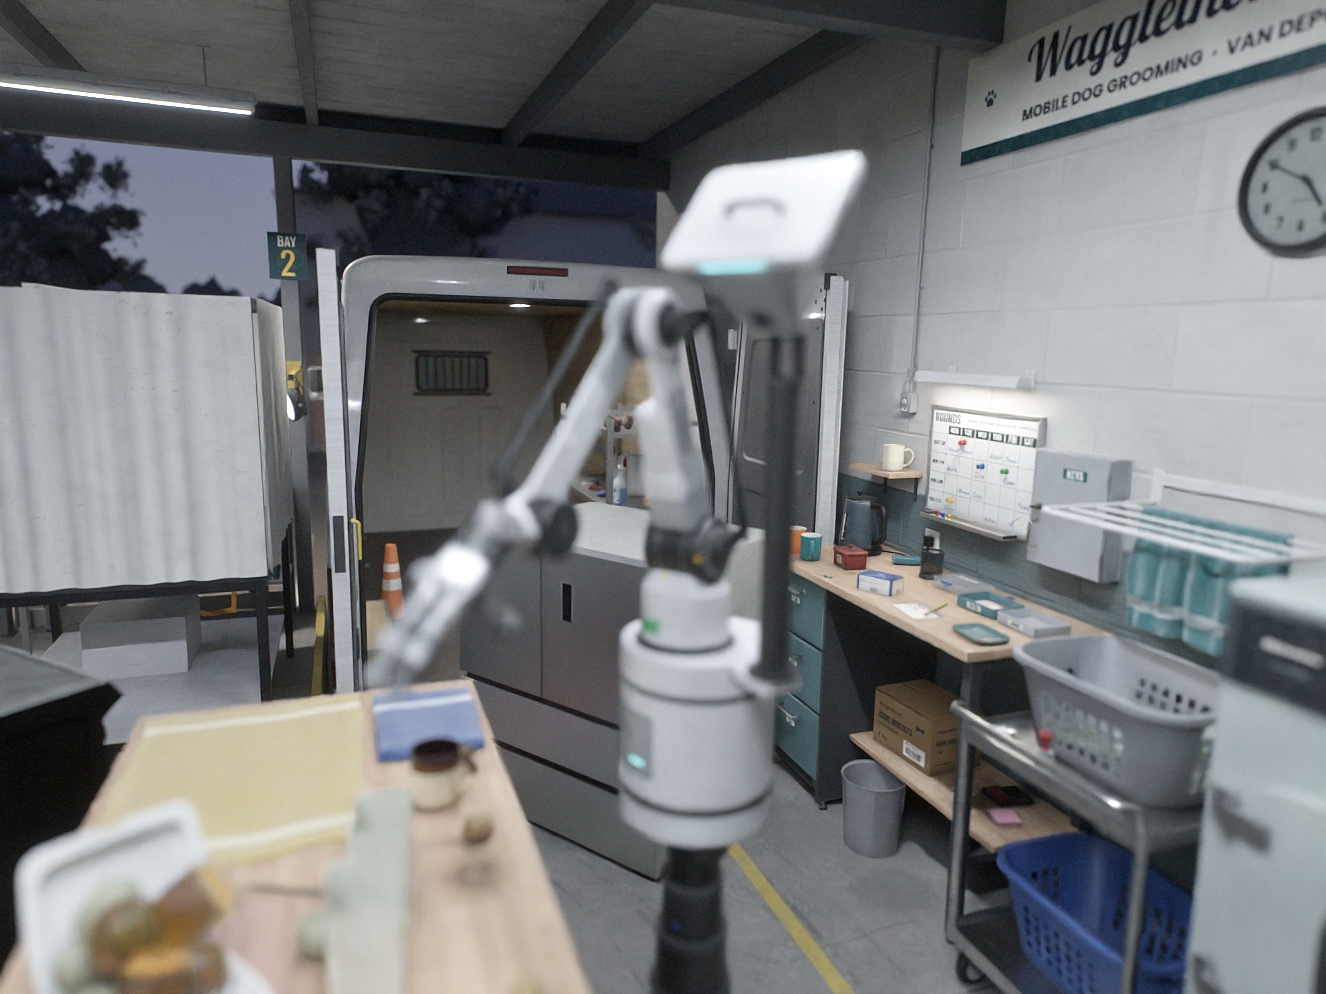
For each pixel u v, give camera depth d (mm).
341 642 3078
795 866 2906
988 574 3051
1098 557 2504
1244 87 2148
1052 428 2754
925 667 3316
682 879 1684
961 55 3088
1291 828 1321
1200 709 2109
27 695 1898
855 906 2711
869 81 3608
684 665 1510
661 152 5488
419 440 7659
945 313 3214
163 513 3116
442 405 7666
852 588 2970
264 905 1309
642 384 5477
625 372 1410
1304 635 1322
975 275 3055
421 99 4865
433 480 7747
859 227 3711
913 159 3355
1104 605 2597
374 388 7454
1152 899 2262
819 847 3017
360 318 3991
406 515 7718
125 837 1148
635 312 1369
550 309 5871
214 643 4209
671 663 1516
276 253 5052
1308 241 1994
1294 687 1339
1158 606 2253
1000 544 2990
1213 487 2253
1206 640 2144
